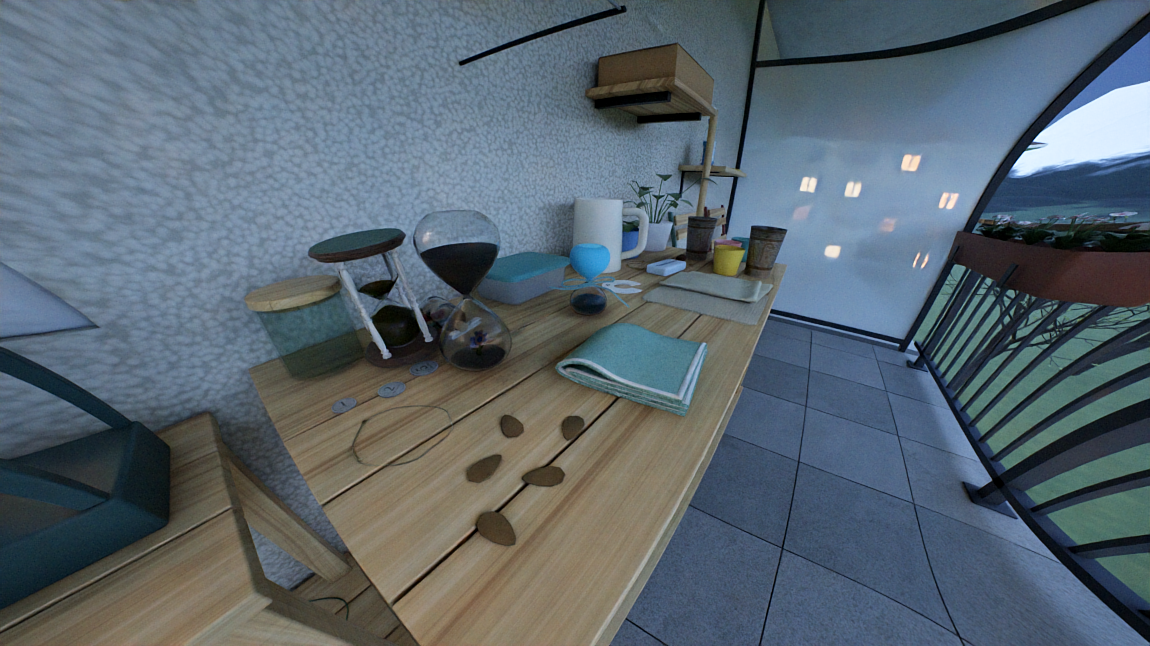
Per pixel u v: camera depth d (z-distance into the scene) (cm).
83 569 17.3
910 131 135.9
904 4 150.9
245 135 27.2
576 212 67.2
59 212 20.9
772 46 199.2
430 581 15.1
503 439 25.5
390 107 37.6
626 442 25.4
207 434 27.8
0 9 18.9
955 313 142.8
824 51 209.3
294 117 29.9
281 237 33.5
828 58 140.0
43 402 23.0
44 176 20.3
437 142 44.9
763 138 179.5
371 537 17.1
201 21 22.8
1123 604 58.0
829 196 173.3
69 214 21.2
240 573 16.9
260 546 40.0
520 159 58.9
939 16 159.9
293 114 29.7
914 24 166.2
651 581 71.8
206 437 27.4
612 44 66.5
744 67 153.5
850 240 176.8
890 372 160.2
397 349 35.9
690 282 64.3
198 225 26.8
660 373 31.5
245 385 34.6
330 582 46.2
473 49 42.8
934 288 158.3
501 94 50.1
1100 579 60.9
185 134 23.9
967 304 132.1
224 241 29.0
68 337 22.7
